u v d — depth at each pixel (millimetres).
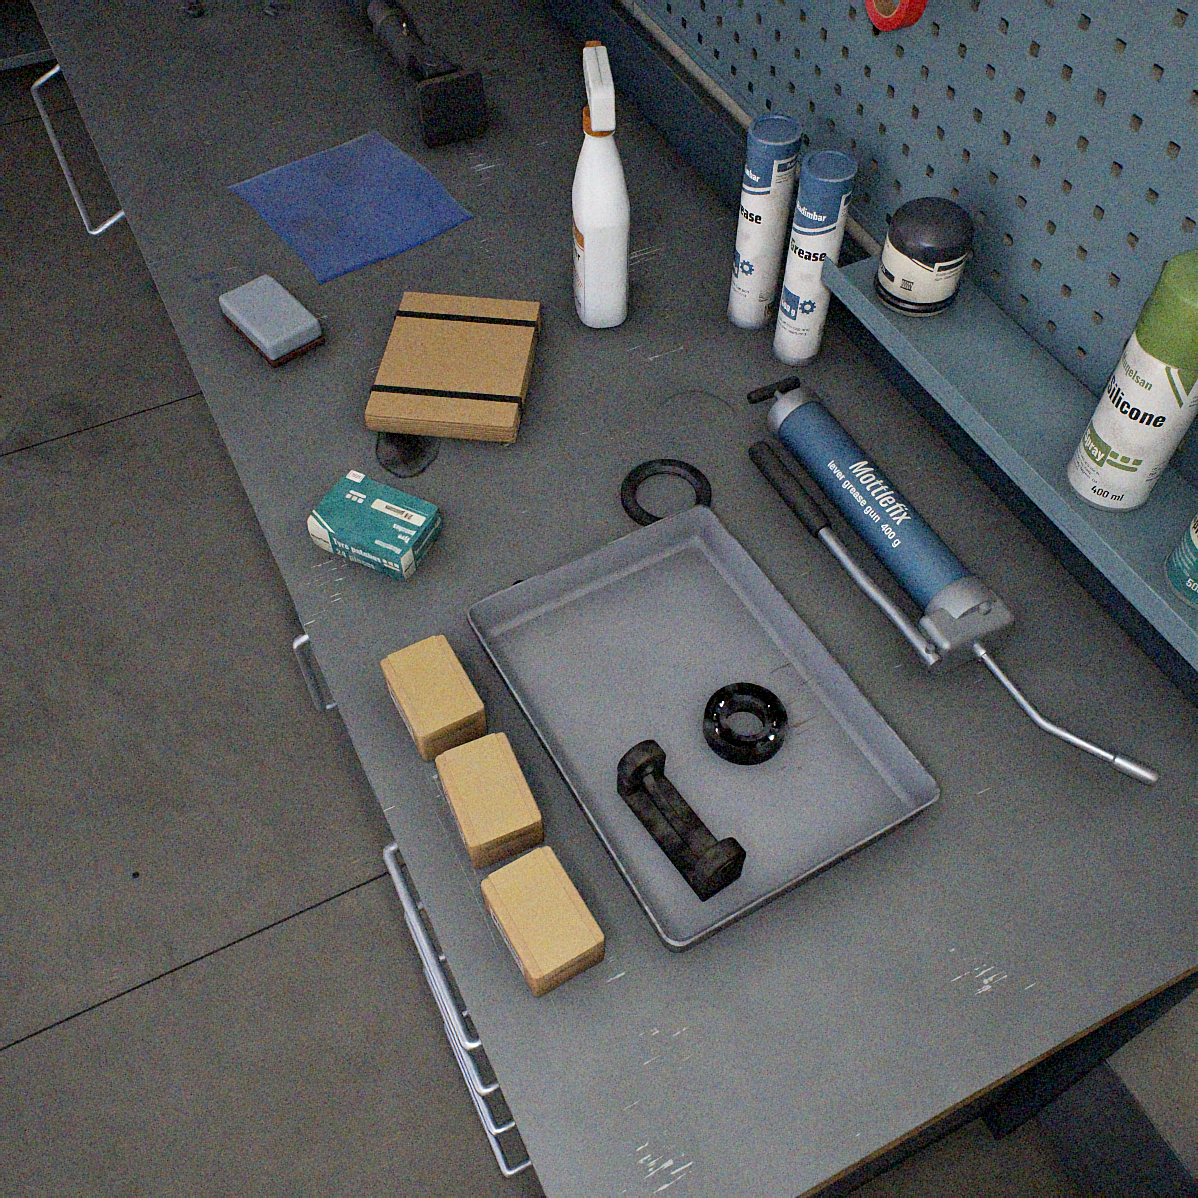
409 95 1530
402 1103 1688
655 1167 820
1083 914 928
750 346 1320
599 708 1035
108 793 1980
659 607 1100
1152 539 901
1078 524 892
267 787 1985
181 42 1700
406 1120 1675
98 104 1605
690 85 1453
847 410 1259
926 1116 840
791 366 1300
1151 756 1011
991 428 945
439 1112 1681
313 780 1993
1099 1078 1470
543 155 1538
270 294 1322
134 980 1794
